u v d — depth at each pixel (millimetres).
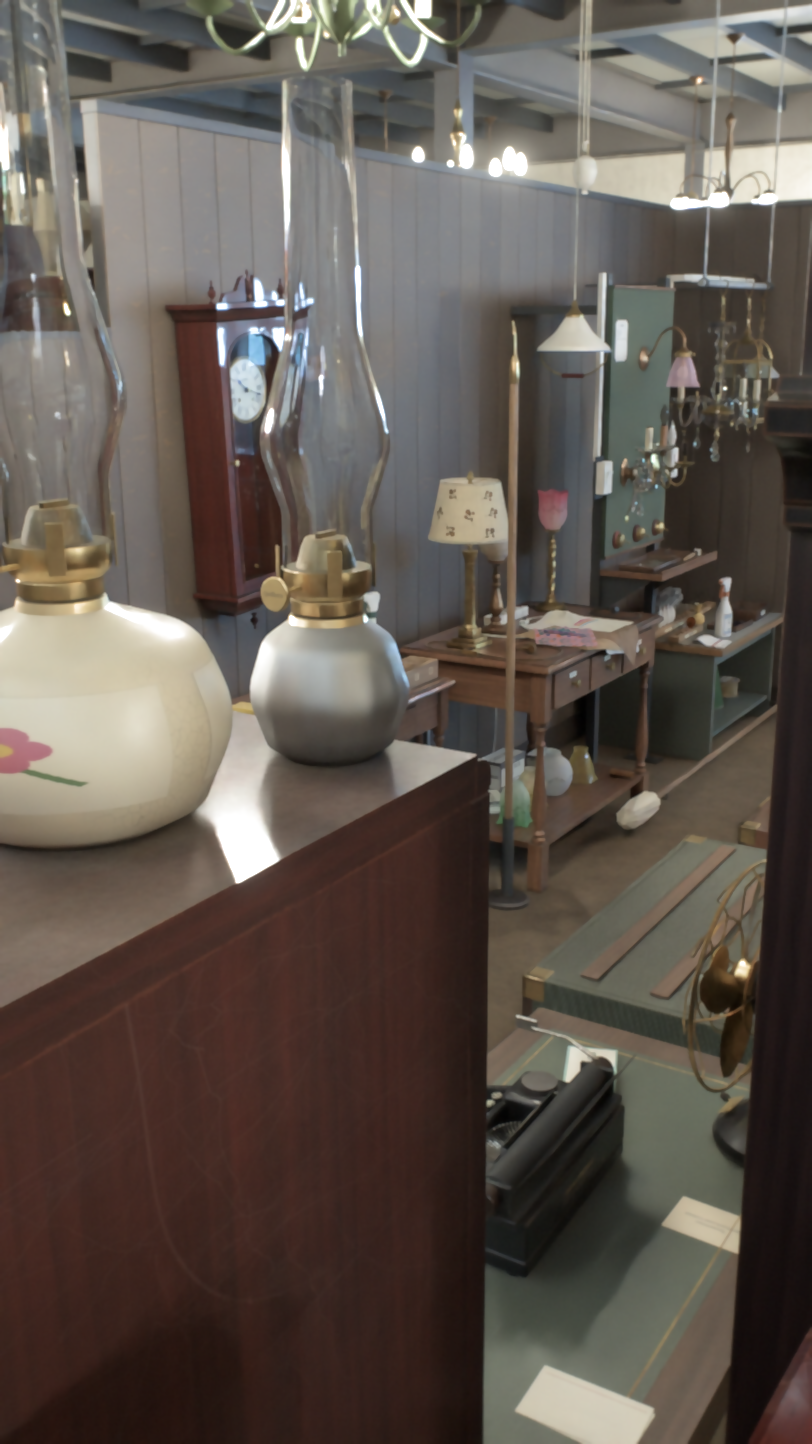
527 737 5524
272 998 619
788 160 9453
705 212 6367
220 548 3804
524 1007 2489
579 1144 1711
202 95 8796
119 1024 532
